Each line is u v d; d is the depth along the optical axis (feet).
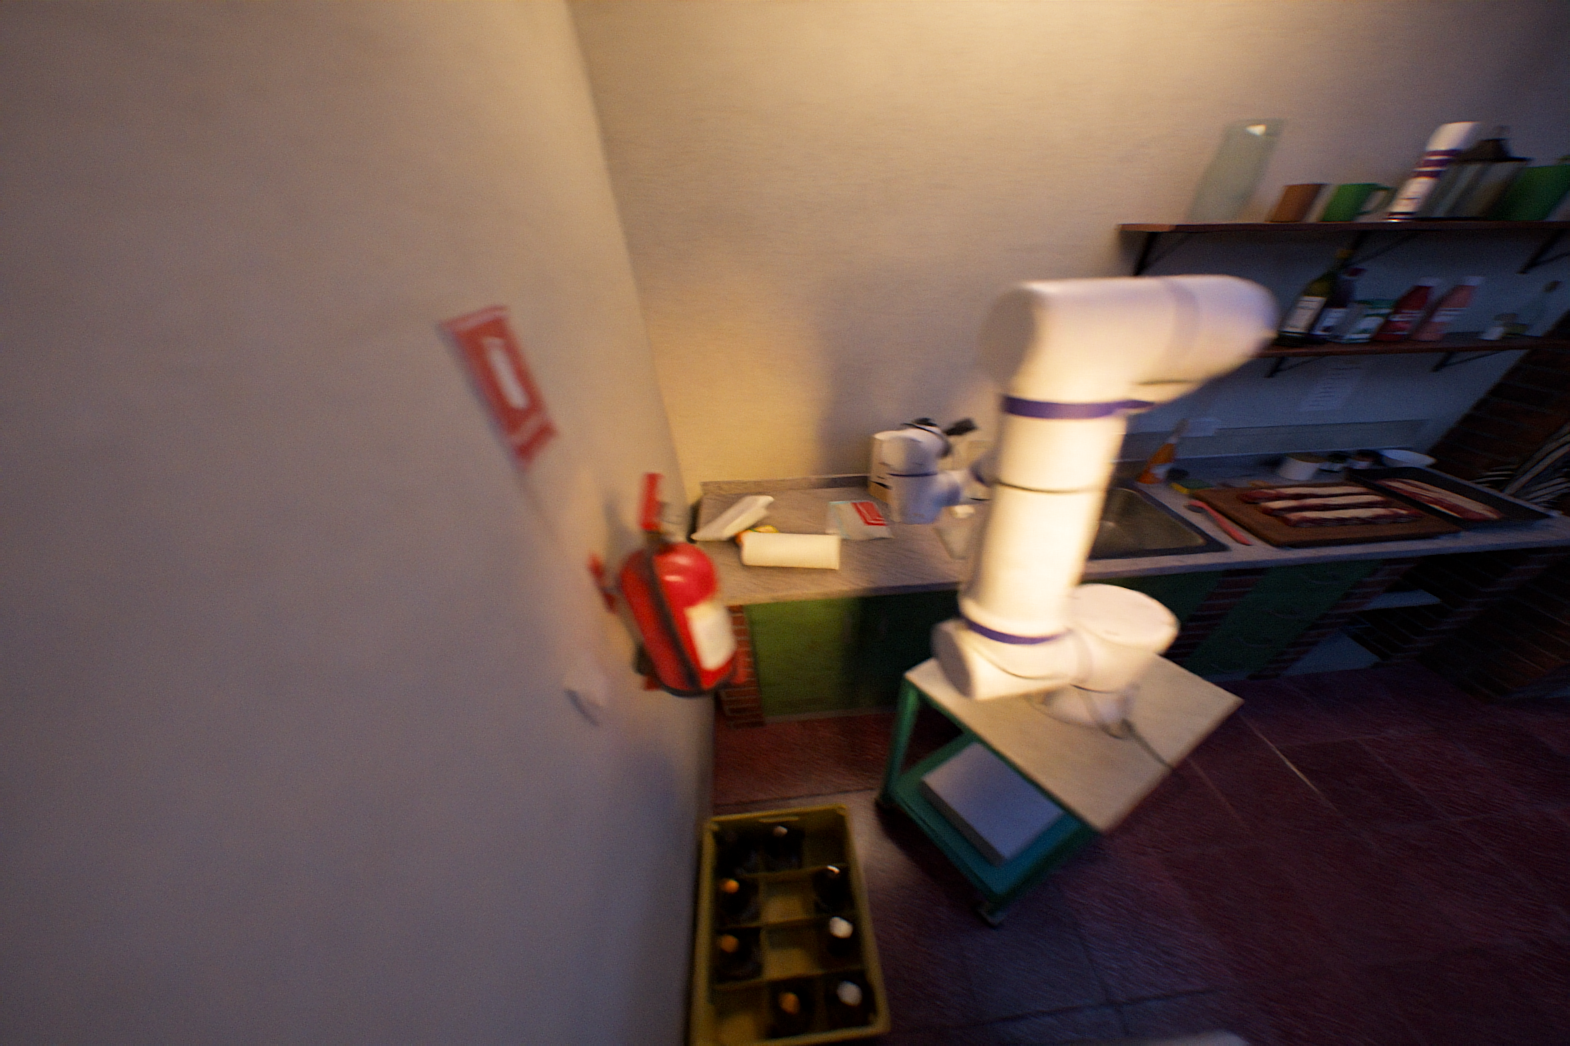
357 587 1.091
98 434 0.691
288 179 1.024
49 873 0.605
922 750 5.684
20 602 0.604
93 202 0.711
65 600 0.642
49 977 0.597
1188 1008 3.815
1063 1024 3.743
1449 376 5.677
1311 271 4.669
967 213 4.041
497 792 1.522
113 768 0.671
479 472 1.601
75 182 0.694
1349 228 3.837
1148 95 3.639
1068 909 4.369
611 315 3.316
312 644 0.973
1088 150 3.833
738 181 3.737
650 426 4.145
